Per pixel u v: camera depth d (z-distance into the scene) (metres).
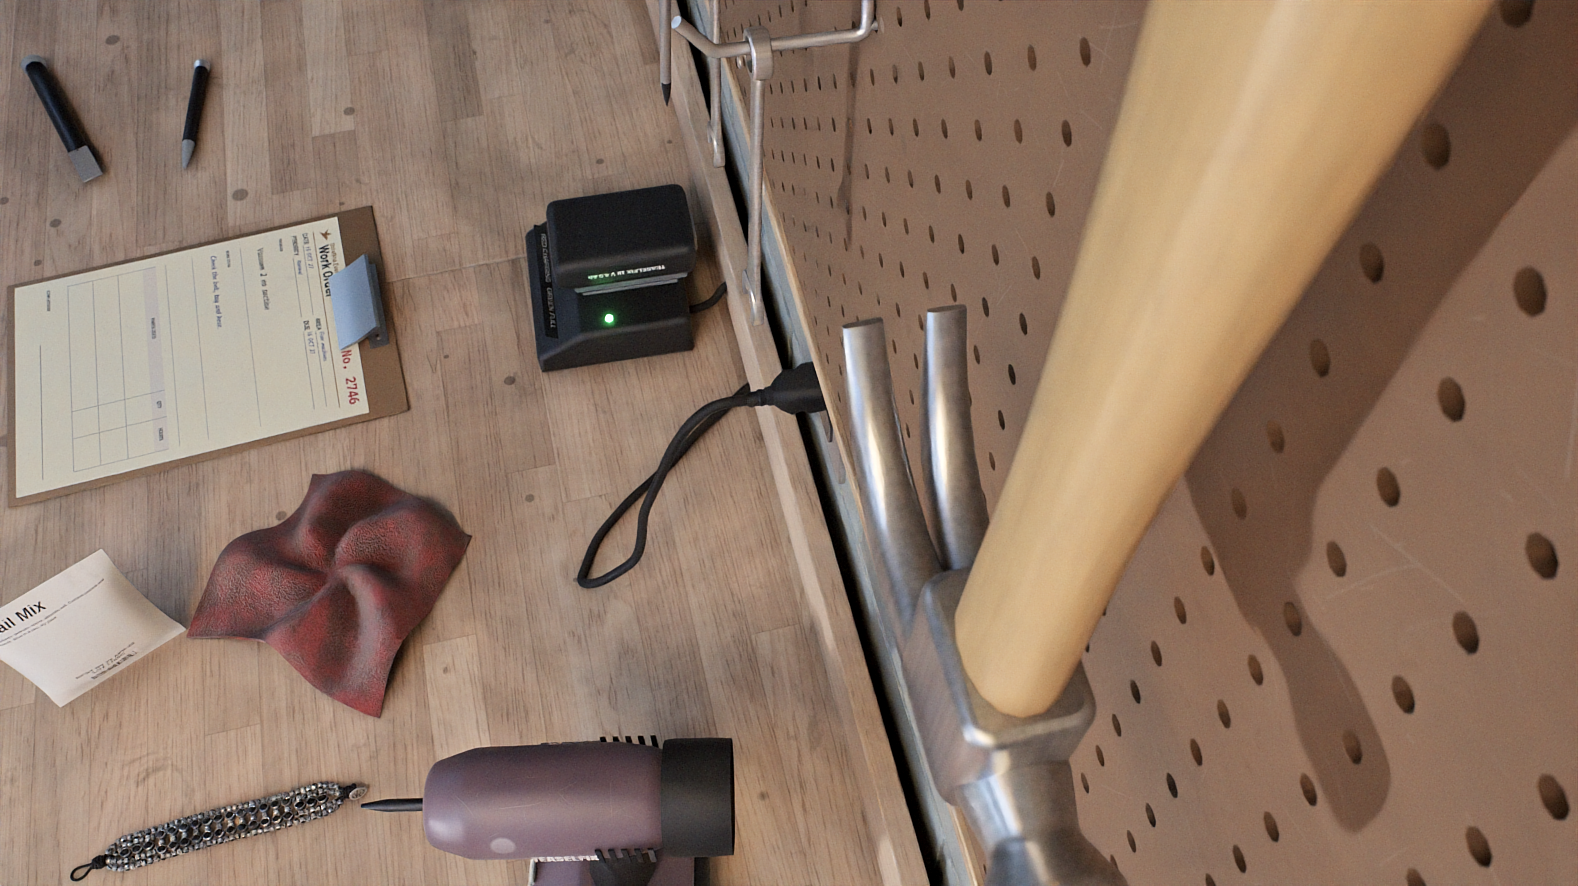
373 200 1.281
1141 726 0.365
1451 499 0.205
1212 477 0.288
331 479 1.104
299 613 1.026
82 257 1.248
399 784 0.995
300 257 1.241
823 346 0.763
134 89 1.356
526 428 1.151
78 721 1.021
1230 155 0.128
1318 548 0.249
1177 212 0.138
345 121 1.332
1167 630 0.332
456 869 0.963
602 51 1.379
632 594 1.072
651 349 1.175
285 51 1.382
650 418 1.155
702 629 1.056
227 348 1.190
